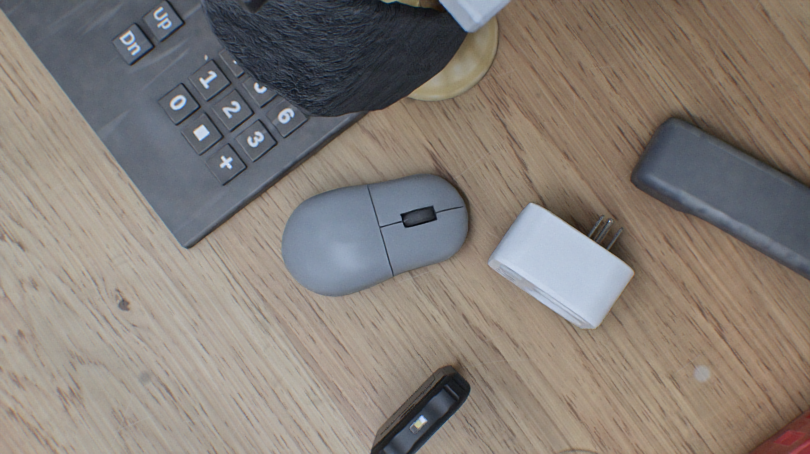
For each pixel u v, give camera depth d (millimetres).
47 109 707
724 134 706
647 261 698
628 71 709
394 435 561
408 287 697
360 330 694
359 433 688
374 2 491
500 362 692
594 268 624
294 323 695
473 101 708
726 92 708
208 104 693
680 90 708
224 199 689
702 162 670
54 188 702
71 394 690
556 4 713
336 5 481
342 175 703
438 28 577
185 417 689
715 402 690
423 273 697
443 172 703
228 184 690
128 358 692
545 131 706
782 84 709
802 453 684
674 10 713
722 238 700
